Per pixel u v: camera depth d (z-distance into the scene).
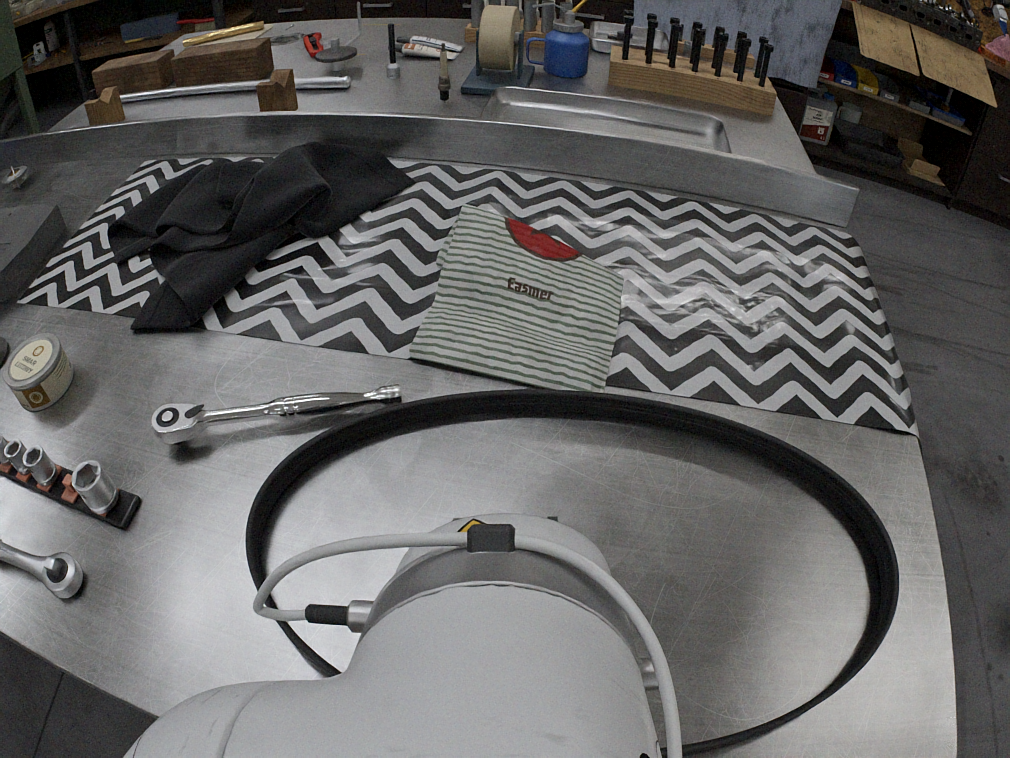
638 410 0.481
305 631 0.376
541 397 0.483
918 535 0.412
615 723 0.101
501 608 0.133
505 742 0.091
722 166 0.681
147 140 0.791
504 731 0.094
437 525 0.431
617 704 0.109
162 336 0.553
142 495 0.438
